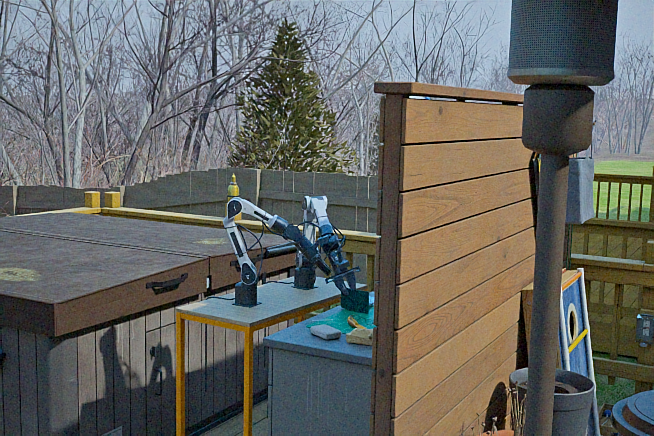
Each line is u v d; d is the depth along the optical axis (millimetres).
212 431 4310
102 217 5674
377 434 2595
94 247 4293
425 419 2802
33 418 3411
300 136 19757
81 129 15708
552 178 1838
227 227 3228
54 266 3843
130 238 4640
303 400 2849
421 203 2597
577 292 4151
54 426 3368
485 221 3217
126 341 3672
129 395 3720
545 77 1743
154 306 3750
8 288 3427
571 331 4298
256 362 4660
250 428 3076
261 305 3286
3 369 3470
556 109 1774
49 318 3231
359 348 2785
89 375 3482
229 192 5881
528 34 1758
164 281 3731
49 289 3414
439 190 2731
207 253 4191
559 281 1876
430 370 2803
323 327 2936
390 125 2462
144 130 17216
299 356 2837
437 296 2802
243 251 3246
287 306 3280
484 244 3231
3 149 14370
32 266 3837
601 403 5897
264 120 19623
